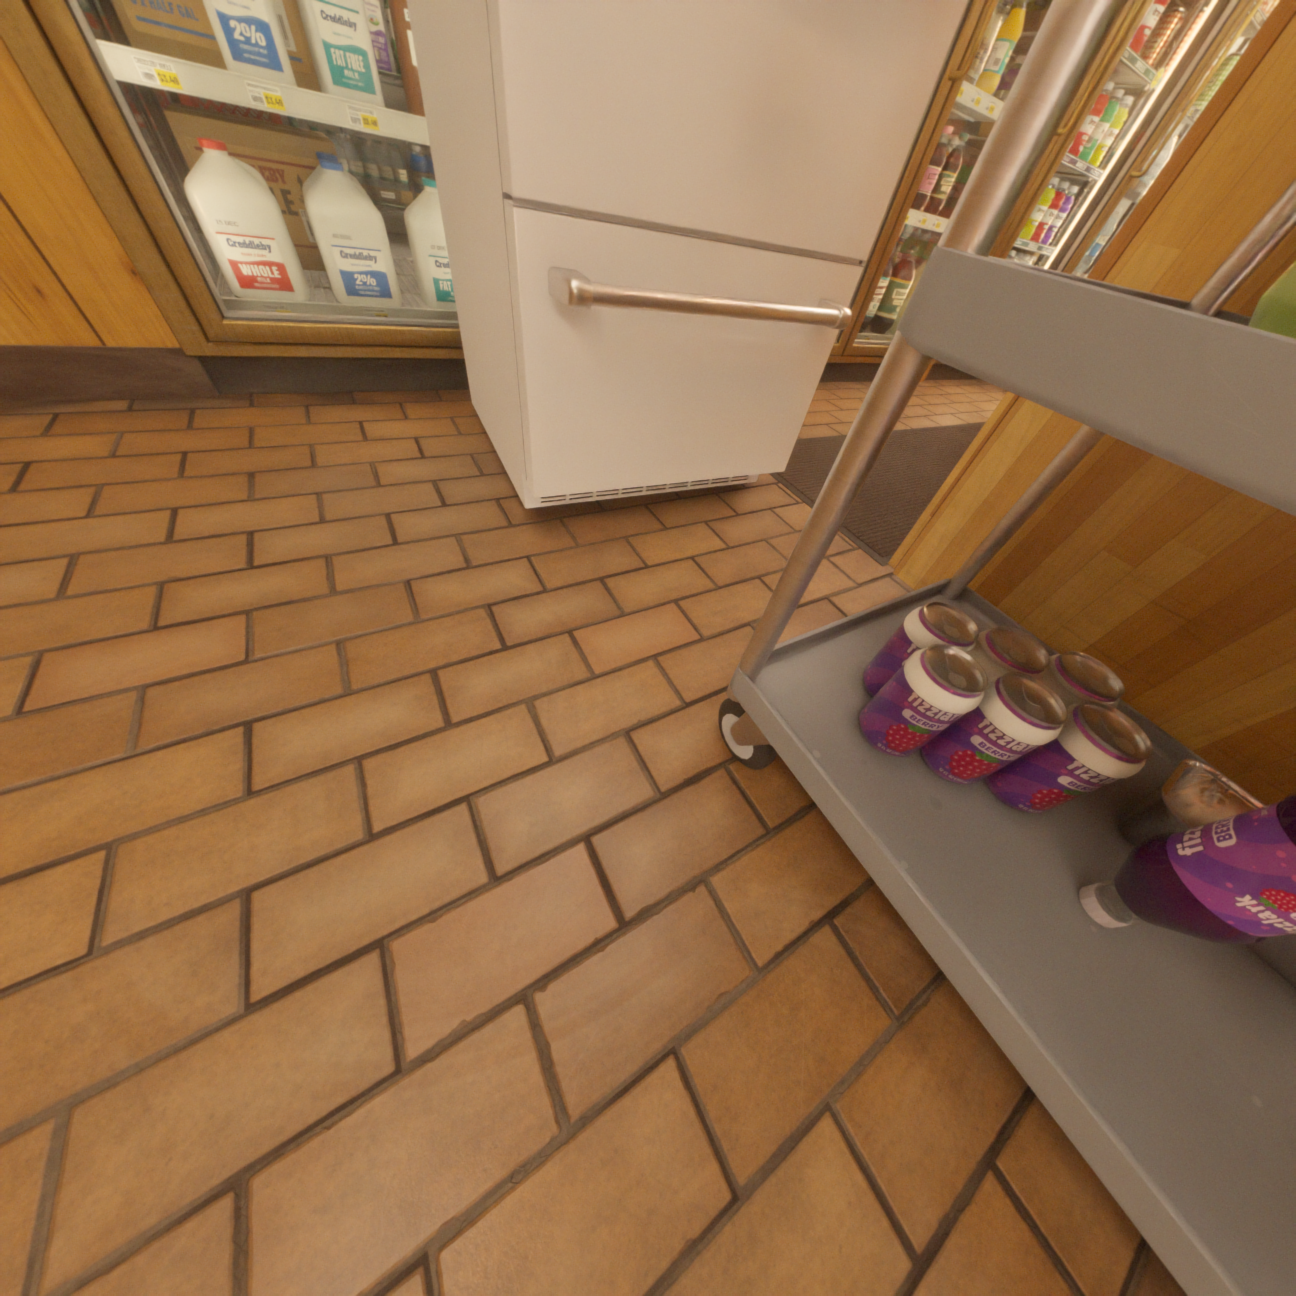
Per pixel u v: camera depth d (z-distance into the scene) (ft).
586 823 1.639
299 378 3.423
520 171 1.558
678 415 2.562
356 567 2.321
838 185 2.066
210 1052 1.111
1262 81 1.198
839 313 2.355
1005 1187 1.184
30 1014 1.103
